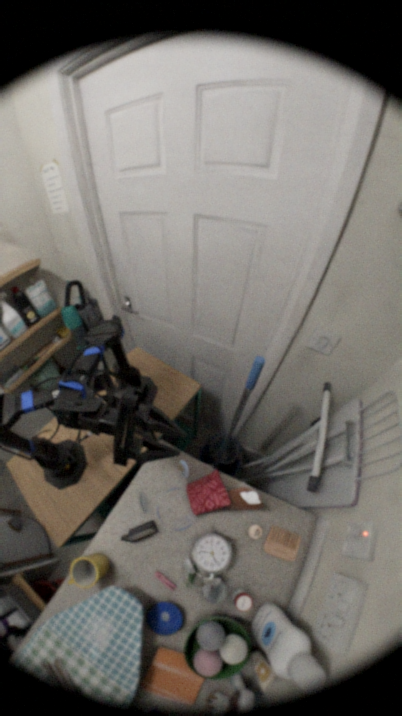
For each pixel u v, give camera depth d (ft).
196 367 3.695
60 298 3.302
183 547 1.502
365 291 1.268
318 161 0.923
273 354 2.228
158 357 4.119
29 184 1.818
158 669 0.753
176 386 3.079
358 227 0.995
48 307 2.937
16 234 2.068
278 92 0.669
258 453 4.584
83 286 3.217
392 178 0.658
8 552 2.116
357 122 0.523
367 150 0.611
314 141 0.831
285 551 1.422
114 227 2.234
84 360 1.353
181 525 1.632
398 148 0.516
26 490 1.961
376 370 1.655
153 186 1.631
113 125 1.228
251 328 2.435
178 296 2.648
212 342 2.999
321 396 2.327
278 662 0.553
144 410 0.997
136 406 0.942
